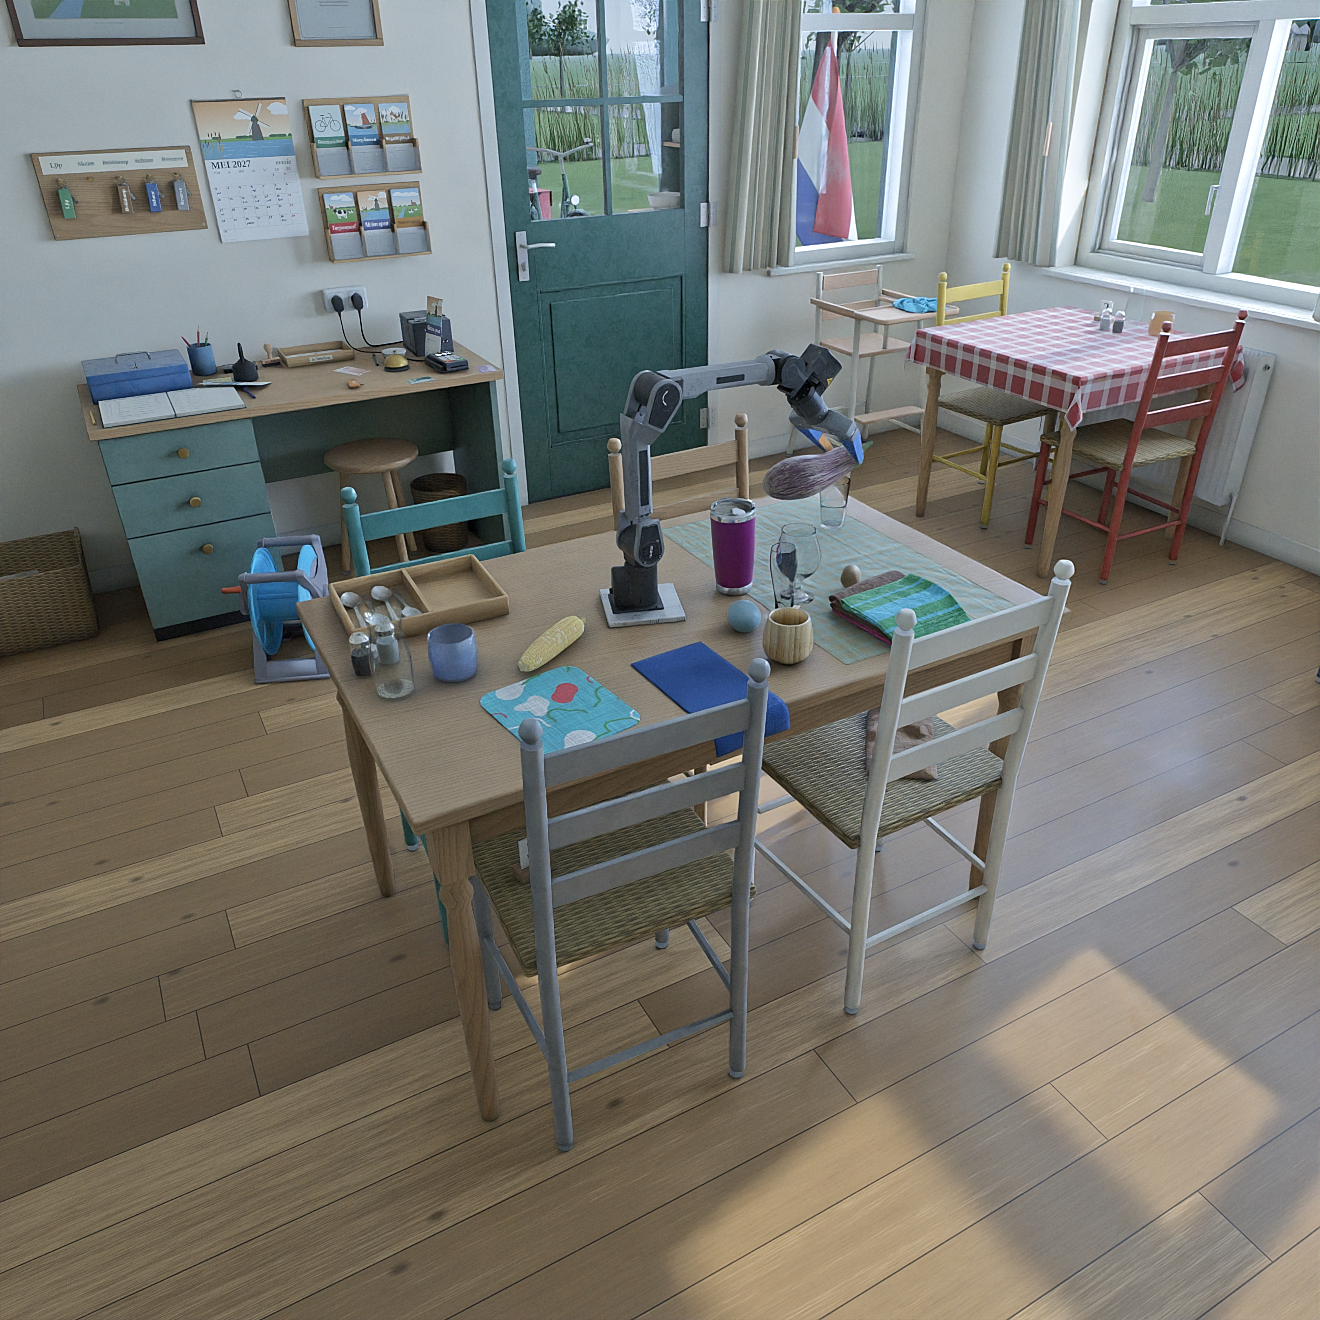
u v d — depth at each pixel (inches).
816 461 85.74
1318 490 147.94
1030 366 140.77
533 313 165.15
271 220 141.72
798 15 158.63
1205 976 86.58
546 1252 67.52
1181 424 158.91
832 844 101.64
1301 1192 70.23
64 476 143.52
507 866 73.00
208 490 131.06
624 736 57.90
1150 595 146.29
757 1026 82.86
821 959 88.85
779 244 178.40
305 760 115.15
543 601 82.14
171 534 131.24
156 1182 72.15
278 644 134.86
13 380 135.83
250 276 143.73
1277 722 118.60
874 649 74.72
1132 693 124.36
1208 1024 82.35
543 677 72.01
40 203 129.11
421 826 59.08
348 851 101.86
